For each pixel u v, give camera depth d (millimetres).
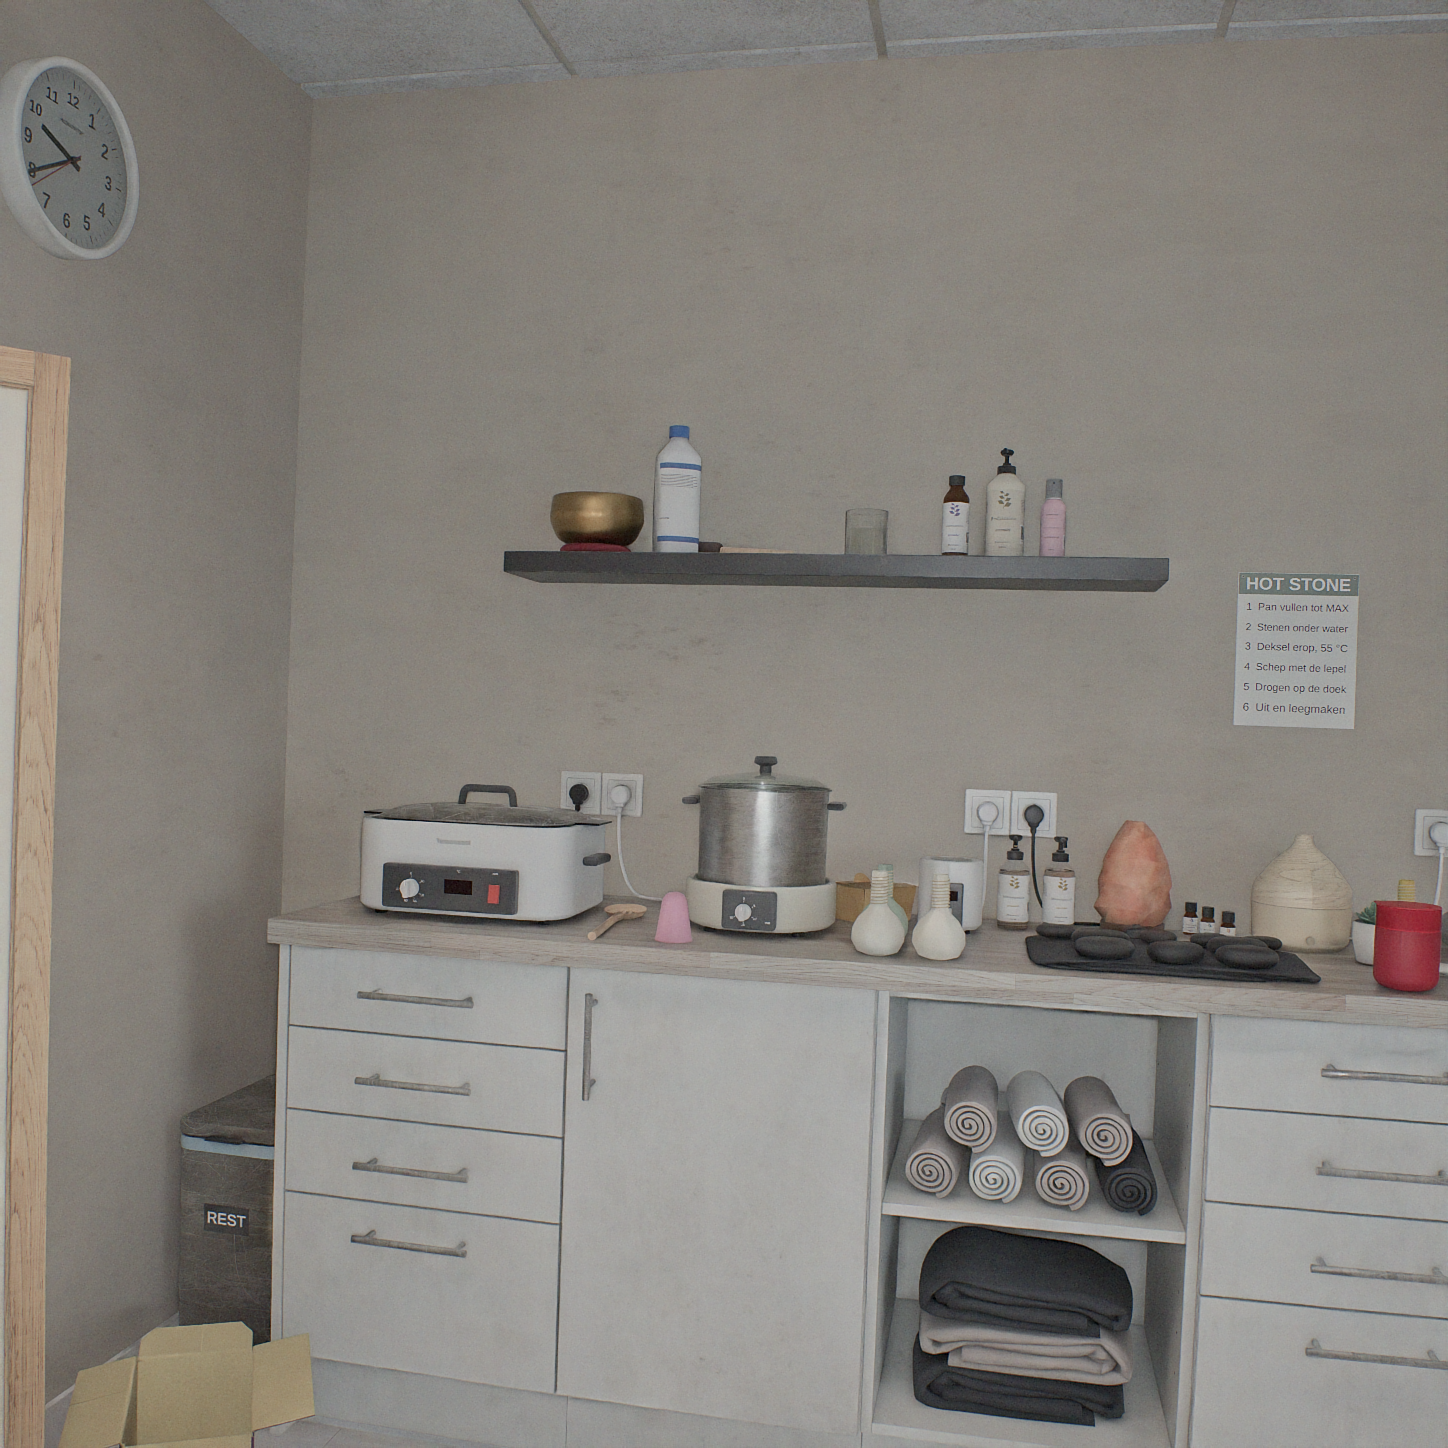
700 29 2513
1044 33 2488
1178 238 2489
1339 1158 1932
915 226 2589
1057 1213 2073
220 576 2594
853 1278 2077
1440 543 2394
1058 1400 2119
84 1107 2246
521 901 2263
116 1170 2334
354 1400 2321
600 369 2719
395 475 2811
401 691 2807
